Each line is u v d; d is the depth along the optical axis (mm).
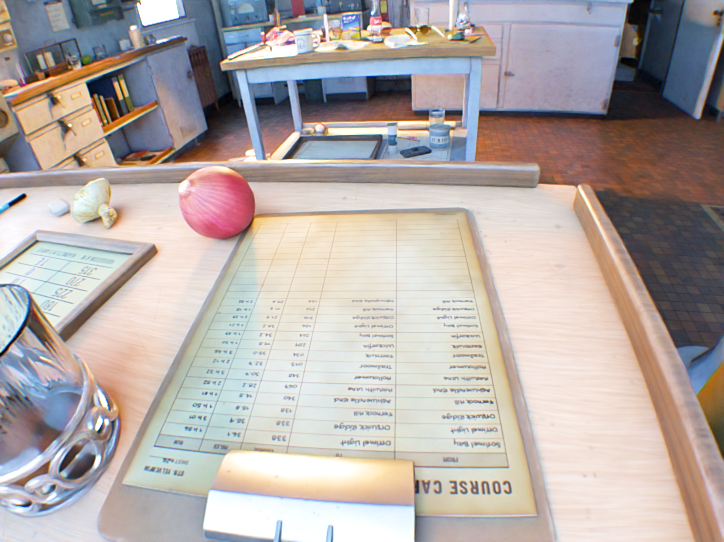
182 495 192
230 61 1701
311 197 449
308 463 195
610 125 3020
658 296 1466
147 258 375
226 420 226
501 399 220
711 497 142
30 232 461
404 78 4250
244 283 328
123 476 201
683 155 2495
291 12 4053
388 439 208
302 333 277
